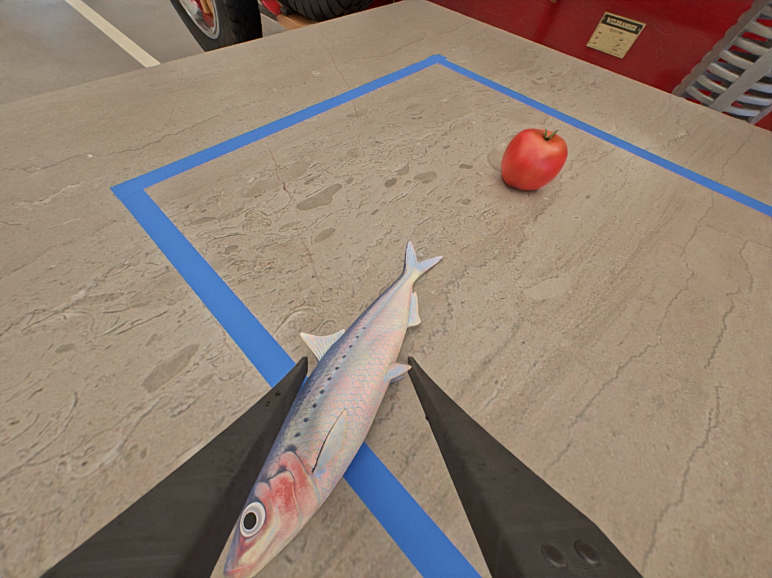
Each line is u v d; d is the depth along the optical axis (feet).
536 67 1.481
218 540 0.208
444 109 1.197
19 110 0.996
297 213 0.830
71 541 0.439
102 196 0.813
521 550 0.179
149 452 0.504
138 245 0.734
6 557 0.426
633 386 0.625
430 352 0.635
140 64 5.890
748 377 0.654
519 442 0.552
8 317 0.614
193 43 6.562
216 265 0.718
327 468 0.413
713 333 0.710
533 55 1.561
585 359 0.651
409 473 0.513
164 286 0.677
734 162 1.126
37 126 0.957
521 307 0.712
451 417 0.338
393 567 0.447
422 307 0.694
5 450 0.493
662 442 0.569
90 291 0.658
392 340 0.563
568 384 0.618
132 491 0.475
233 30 4.665
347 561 0.447
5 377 0.553
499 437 0.554
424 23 1.708
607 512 0.503
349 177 0.929
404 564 0.450
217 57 1.303
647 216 0.924
